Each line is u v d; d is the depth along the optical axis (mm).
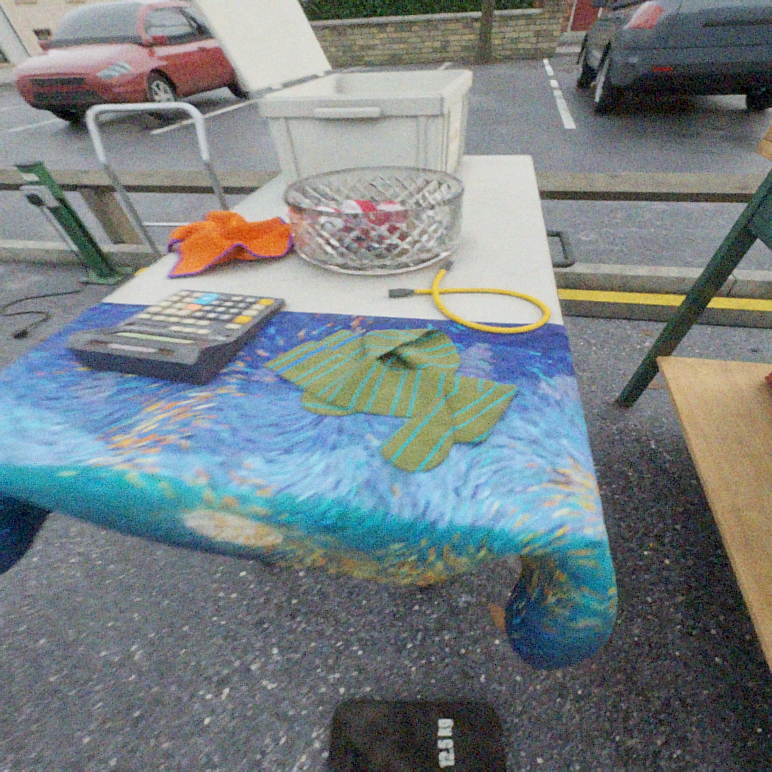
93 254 2049
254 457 360
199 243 664
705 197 1619
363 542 350
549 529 298
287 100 715
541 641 388
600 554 296
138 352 421
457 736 713
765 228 764
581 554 298
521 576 444
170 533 421
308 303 557
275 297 573
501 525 302
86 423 401
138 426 394
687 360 1107
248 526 356
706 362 1098
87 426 397
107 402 422
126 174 2017
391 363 442
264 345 486
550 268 606
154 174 1991
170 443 376
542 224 733
